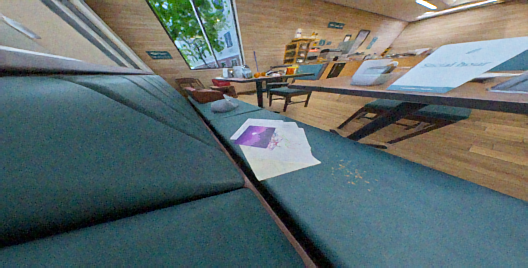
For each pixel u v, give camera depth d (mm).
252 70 2451
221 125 592
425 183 256
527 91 182
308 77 1315
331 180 276
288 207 230
